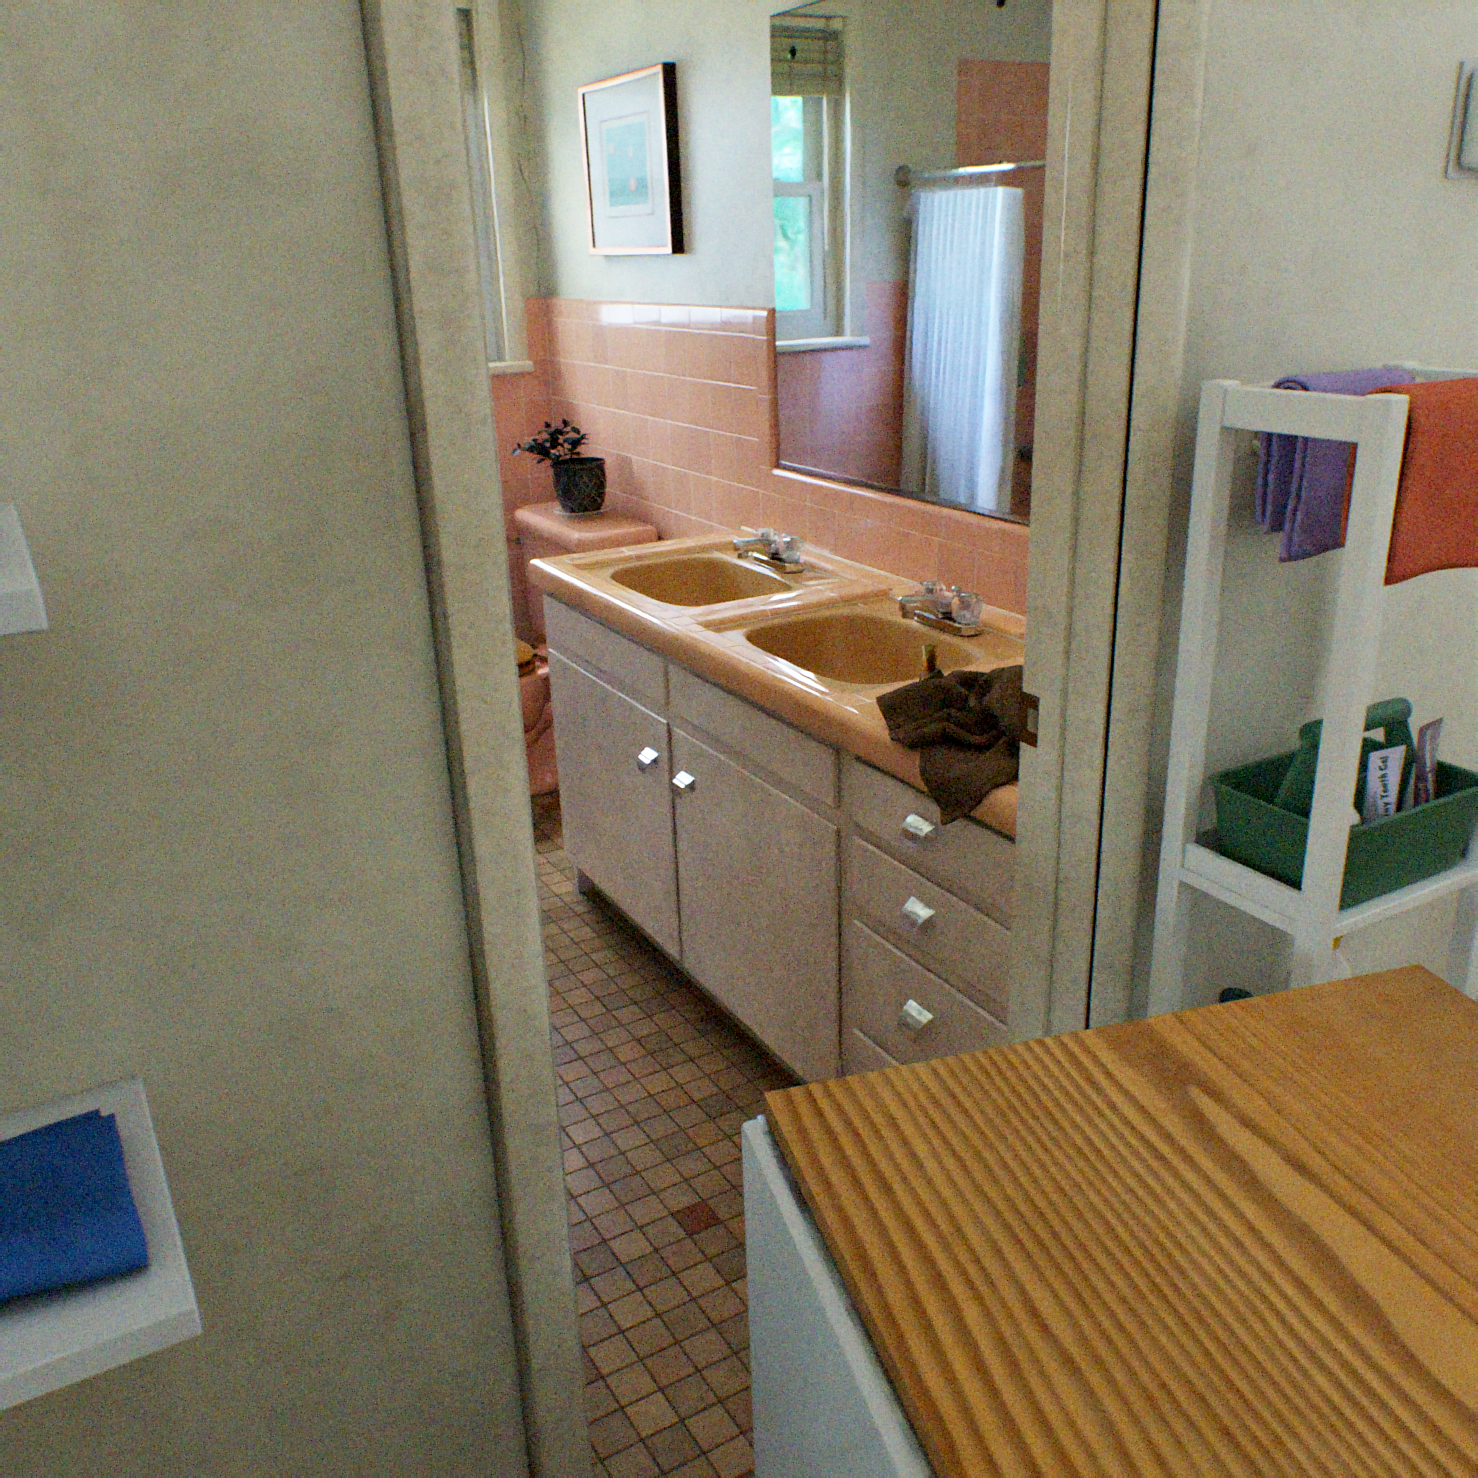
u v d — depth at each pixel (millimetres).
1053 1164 941
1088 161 1199
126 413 825
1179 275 1203
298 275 851
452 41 848
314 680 931
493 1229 1145
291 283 850
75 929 899
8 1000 890
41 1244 744
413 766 987
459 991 1061
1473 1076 1021
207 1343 1039
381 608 940
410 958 1031
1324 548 1282
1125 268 1200
